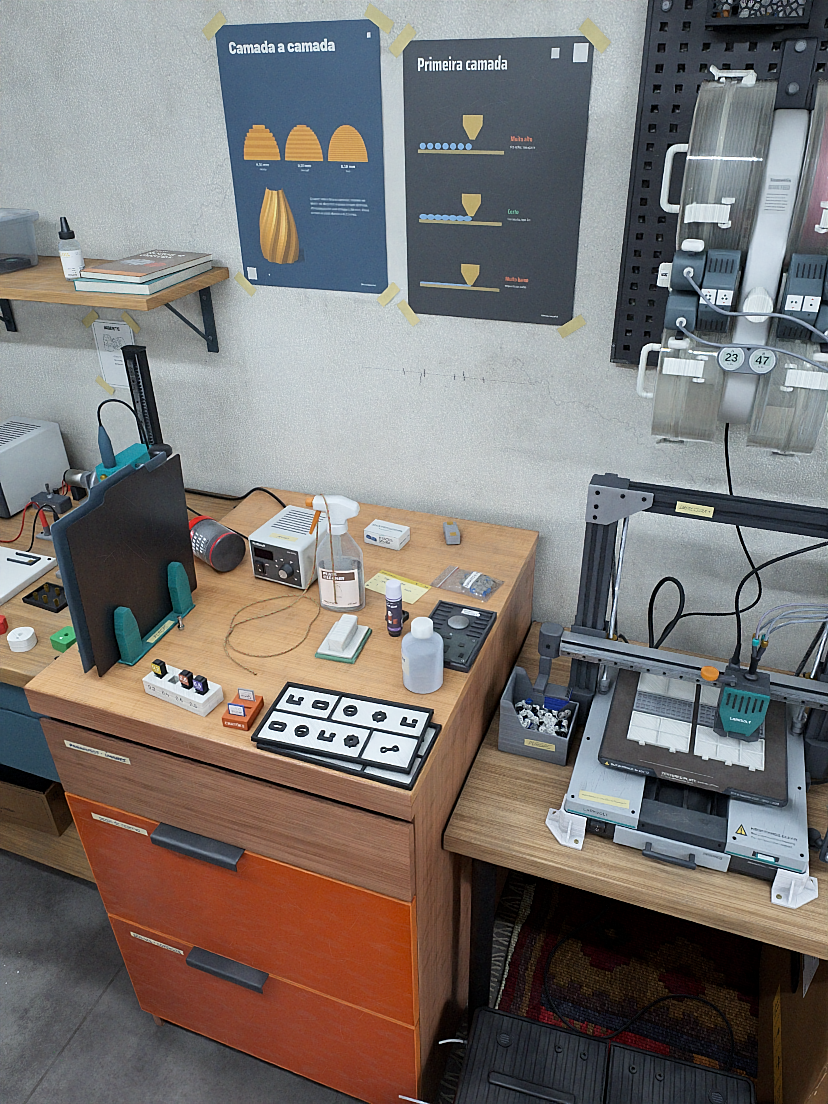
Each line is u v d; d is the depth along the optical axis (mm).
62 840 1865
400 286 1440
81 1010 1721
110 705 1147
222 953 1385
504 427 1505
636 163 1194
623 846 1181
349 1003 1321
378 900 1139
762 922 1072
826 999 1202
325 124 1342
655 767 1172
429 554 1488
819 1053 1184
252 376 1645
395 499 1672
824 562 1417
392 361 1519
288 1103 1560
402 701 1145
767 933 1073
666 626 1472
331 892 1171
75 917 1914
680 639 1599
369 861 1100
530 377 1439
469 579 1385
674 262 1012
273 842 1159
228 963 1381
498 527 1570
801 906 1091
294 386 1622
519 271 1350
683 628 1584
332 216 1416
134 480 1167
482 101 1242
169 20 1349
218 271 1509
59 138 1530
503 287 1373
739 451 1374
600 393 1409
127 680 1194
